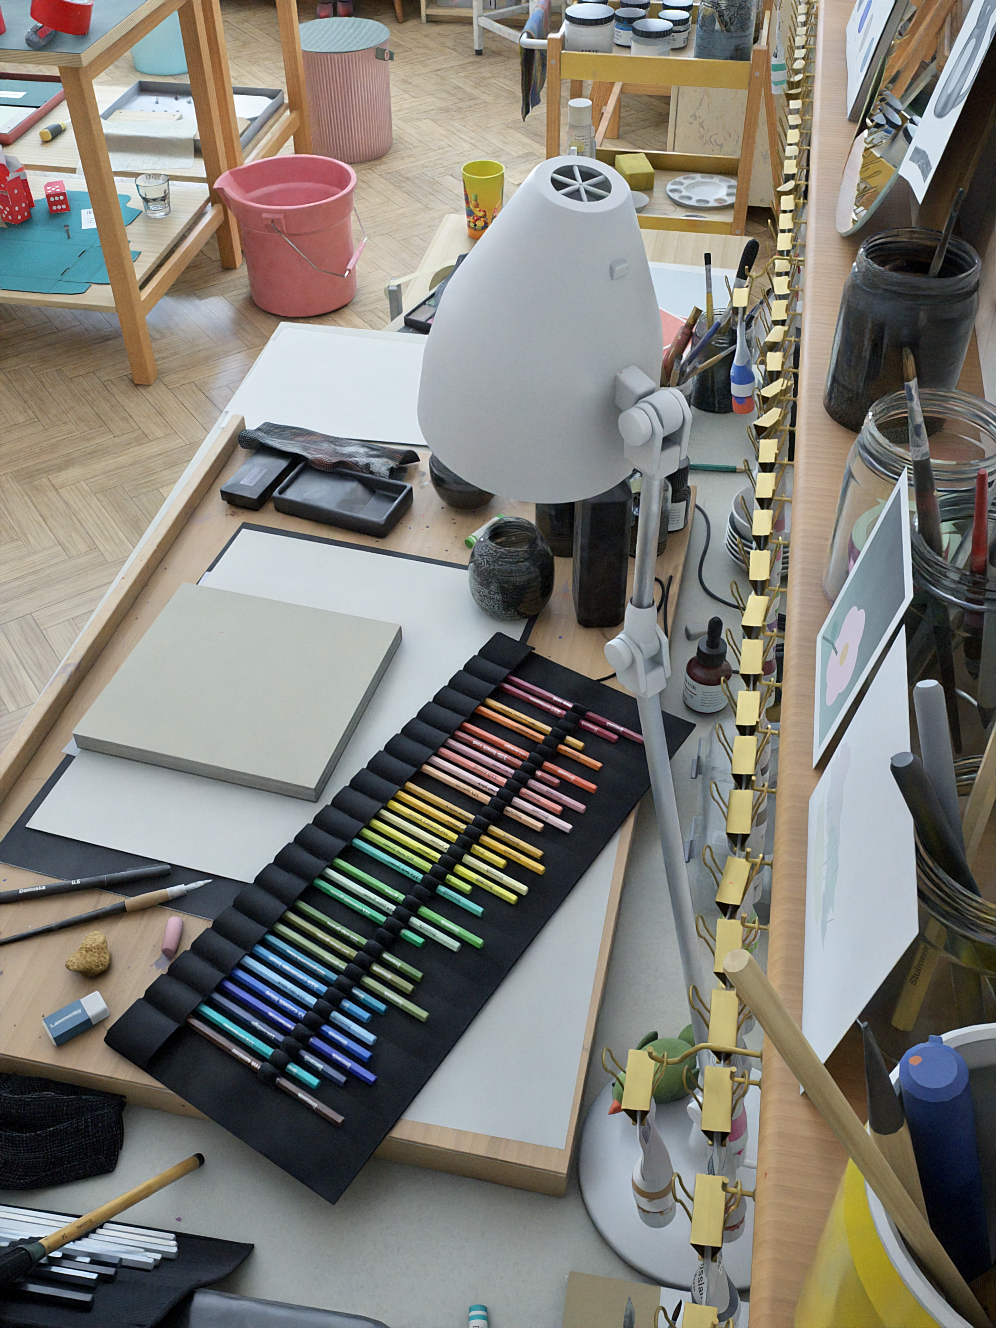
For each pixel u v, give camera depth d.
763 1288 0.398
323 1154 0.851
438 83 4.439
